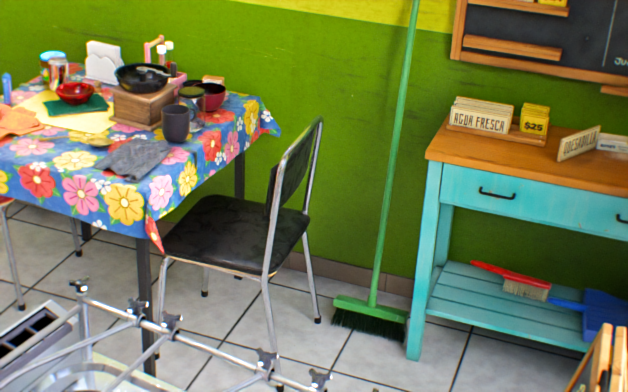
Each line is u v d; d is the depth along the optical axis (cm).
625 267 299.6
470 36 279.6
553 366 302.7
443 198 270.3
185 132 270.3
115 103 282.4
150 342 274.6
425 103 299.3
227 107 299.9
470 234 315.0
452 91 294.1
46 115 286.3
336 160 321.2
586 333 278.7
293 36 305.8
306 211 297.1
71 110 288.4
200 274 343.1
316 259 342.6
